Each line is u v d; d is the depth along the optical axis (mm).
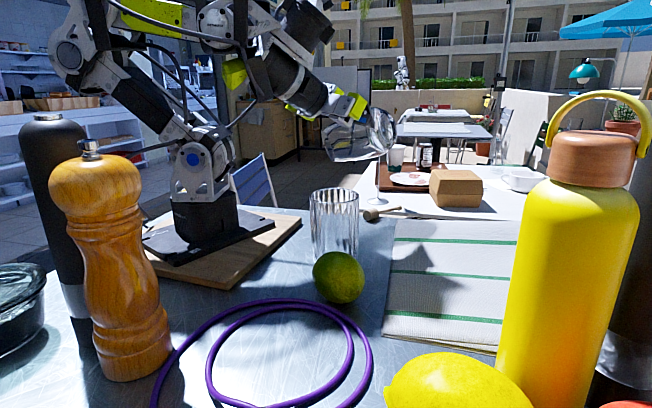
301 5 427
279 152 4951
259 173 1664
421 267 466
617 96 190
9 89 5700
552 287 215
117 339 290
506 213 1039
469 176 1092
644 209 218
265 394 286
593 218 194
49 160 282
